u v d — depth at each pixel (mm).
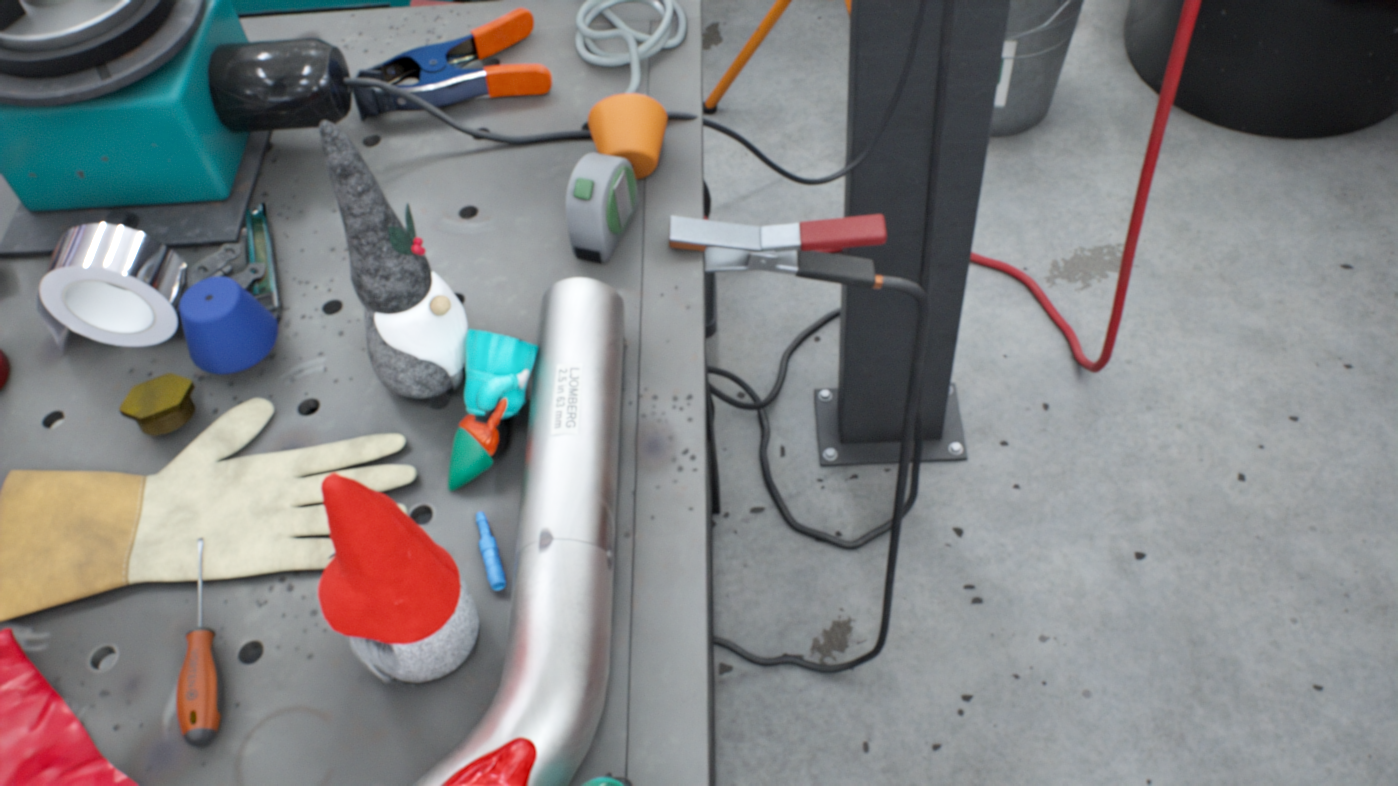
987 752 1592
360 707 753
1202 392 1912
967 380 1962
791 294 2103
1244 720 1592
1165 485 1816
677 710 736
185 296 880
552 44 1145
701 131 1055
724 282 2132
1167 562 1739
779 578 1771
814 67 2470
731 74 2332
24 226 1035
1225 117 2248
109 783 712
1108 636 1677
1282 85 2148
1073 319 2021
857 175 1437
